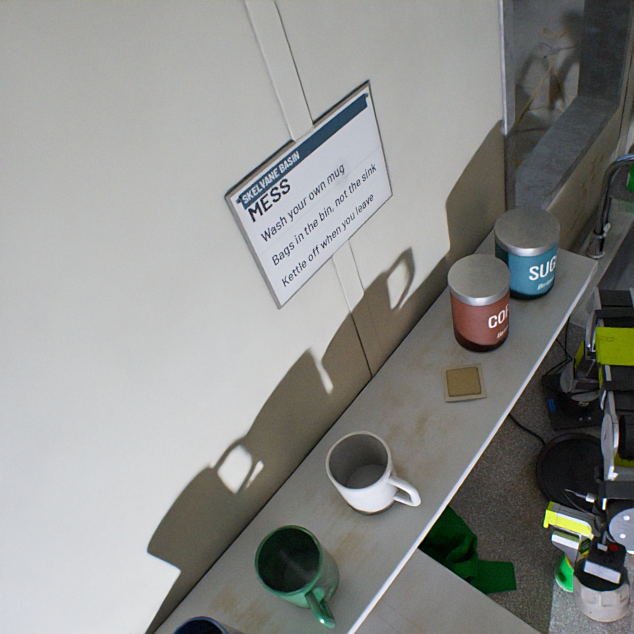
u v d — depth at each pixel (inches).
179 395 19.91
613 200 58.87
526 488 40.84
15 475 15.61
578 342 48.19
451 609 27.58
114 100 13.63
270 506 27.44
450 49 24.55
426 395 29.33
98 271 15.35
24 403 15.01
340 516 26.06
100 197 14.48
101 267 15.38
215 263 18.78
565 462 40.67
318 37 18.12
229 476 24.34
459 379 29.04
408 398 29.53
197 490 22.93
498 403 27.74
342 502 26.53
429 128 25.81
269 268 20.82
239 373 22.09
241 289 20.29
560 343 48.56
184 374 19.70
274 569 23.53
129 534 20.63
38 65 11.77
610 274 55.19
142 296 16.93
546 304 31.04
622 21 44.00
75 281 14.89
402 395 29.76
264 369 23.26
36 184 12.94
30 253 13.53
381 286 28.09
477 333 28.65
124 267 15.99
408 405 29.23
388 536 24.73
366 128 21.94
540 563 36.83
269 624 23.37
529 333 30.06
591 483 38.95
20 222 13.00
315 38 18.04
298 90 18.31
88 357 16.19
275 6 16.09
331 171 21.35
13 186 12.51
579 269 32.06
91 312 15.69
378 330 29.68
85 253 14.80
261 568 22.09
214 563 26.27
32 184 12.86
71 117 12.90
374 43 20.41
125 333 16.96
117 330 16.67
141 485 20.13
